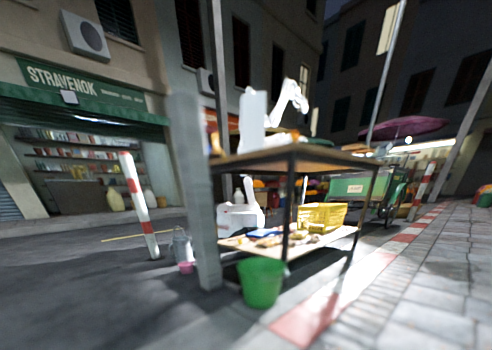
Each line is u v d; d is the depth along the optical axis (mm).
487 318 931
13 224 3854
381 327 899
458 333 844
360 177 2521
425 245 2067
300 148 873
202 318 1001
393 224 3200
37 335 922
